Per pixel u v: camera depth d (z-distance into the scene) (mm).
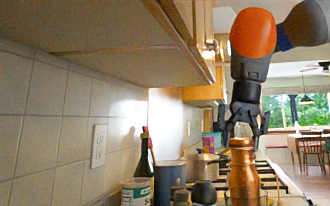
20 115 461
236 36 657
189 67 745
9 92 441
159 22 402
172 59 642
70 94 605
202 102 2156
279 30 737
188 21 462
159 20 394
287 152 6926
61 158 560
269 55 650
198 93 1889
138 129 1011
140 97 1056
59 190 547
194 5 583
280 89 7805
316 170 5813
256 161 1670
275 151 6973
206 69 808
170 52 577
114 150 803
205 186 874
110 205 731
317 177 5142
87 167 654
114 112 819
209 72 860
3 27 397
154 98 1228
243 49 639
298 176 5298
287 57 4435
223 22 1219
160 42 503
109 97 793
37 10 344
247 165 579
